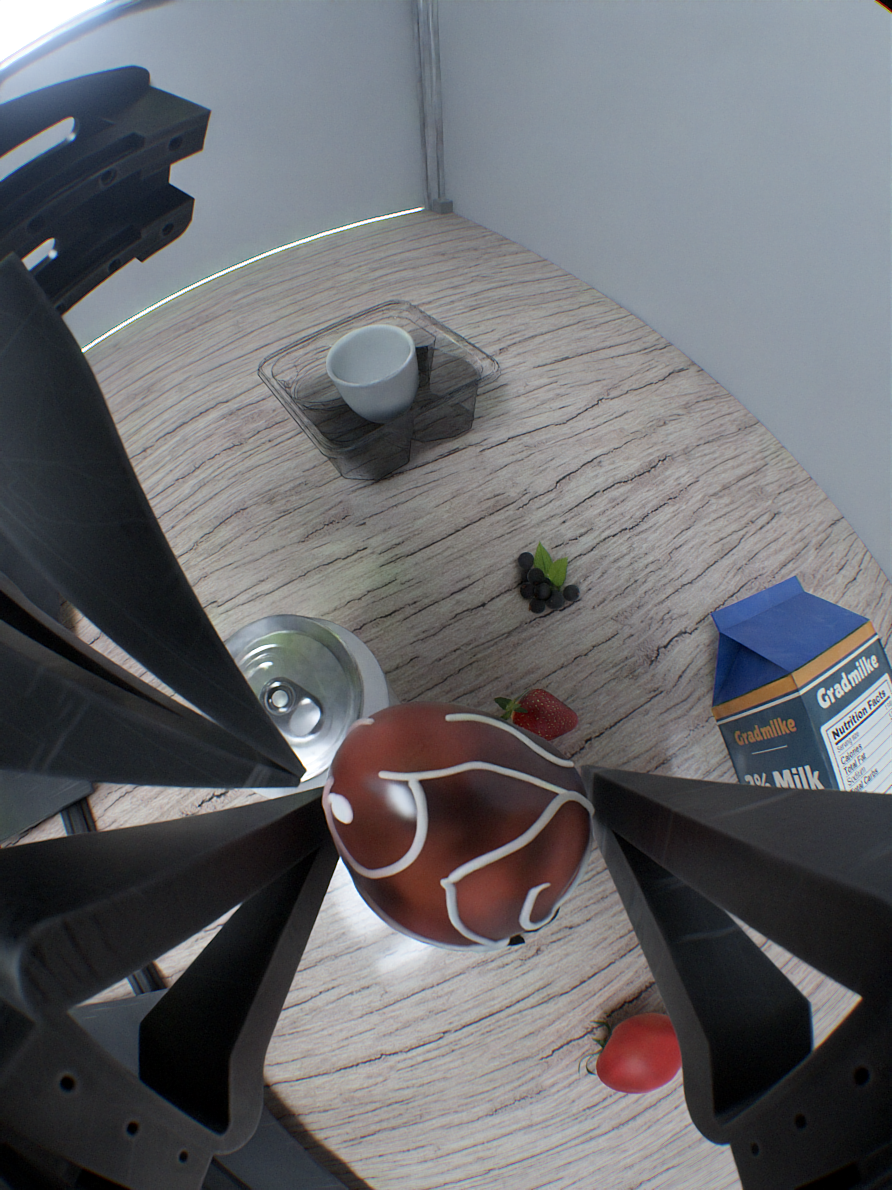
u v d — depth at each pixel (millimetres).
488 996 214
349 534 349
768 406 377
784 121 141
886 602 308
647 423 393
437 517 353
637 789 62
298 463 382
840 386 282
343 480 372
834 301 236
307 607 326
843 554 331
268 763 59
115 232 53
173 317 530
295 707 133
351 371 314
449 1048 197
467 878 58
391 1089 181
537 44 242
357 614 322
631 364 431
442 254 550
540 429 389
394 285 510
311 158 474
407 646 312
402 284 510
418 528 349
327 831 77
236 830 54
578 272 508
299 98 364
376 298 496
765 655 218
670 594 320
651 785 62
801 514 349
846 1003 161
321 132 437
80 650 53
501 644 310
